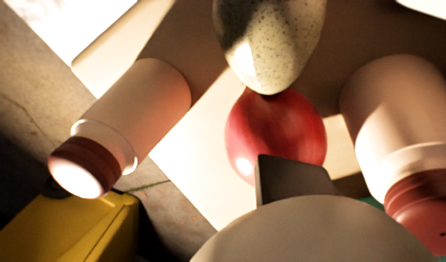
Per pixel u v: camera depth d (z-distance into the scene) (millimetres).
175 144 264
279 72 131
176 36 191
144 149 169
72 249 1404
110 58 219
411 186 101
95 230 1505
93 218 1572
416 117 117
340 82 181
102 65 226
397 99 130
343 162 222
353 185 236
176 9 179
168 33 191
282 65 127
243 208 301
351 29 159
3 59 1254
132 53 210
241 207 301
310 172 67
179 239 1943
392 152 113
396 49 159
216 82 206
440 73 152
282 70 130
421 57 158
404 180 105
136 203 1701
